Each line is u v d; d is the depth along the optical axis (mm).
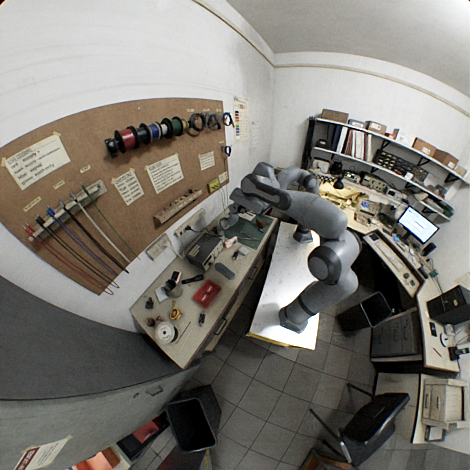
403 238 1072
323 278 301
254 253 939
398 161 837
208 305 673
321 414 582
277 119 1469
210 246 859
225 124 736
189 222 912
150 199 600
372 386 612
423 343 356
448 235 574
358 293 1414
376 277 1518
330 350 1024
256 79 838
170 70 338
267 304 857
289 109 1293
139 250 635
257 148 1453
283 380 900
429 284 628
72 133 197
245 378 949
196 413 660
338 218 284
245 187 497
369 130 826
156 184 596
